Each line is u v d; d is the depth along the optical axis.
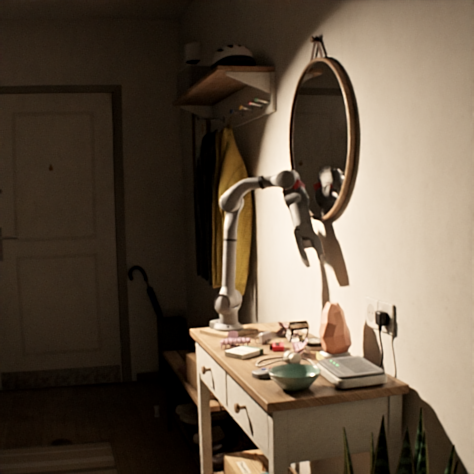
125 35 4.462
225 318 2.342
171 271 4.635
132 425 3.683
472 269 1.402
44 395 4.254
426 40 1.532
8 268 4.306
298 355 1.892
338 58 2.029
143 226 4.566
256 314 3.011
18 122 4.275
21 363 4.357
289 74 2.461
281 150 2.589
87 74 4.407
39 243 4.354
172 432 3.566
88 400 4.153
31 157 4.311
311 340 2.102
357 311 1.979
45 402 4.103
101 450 3.288
